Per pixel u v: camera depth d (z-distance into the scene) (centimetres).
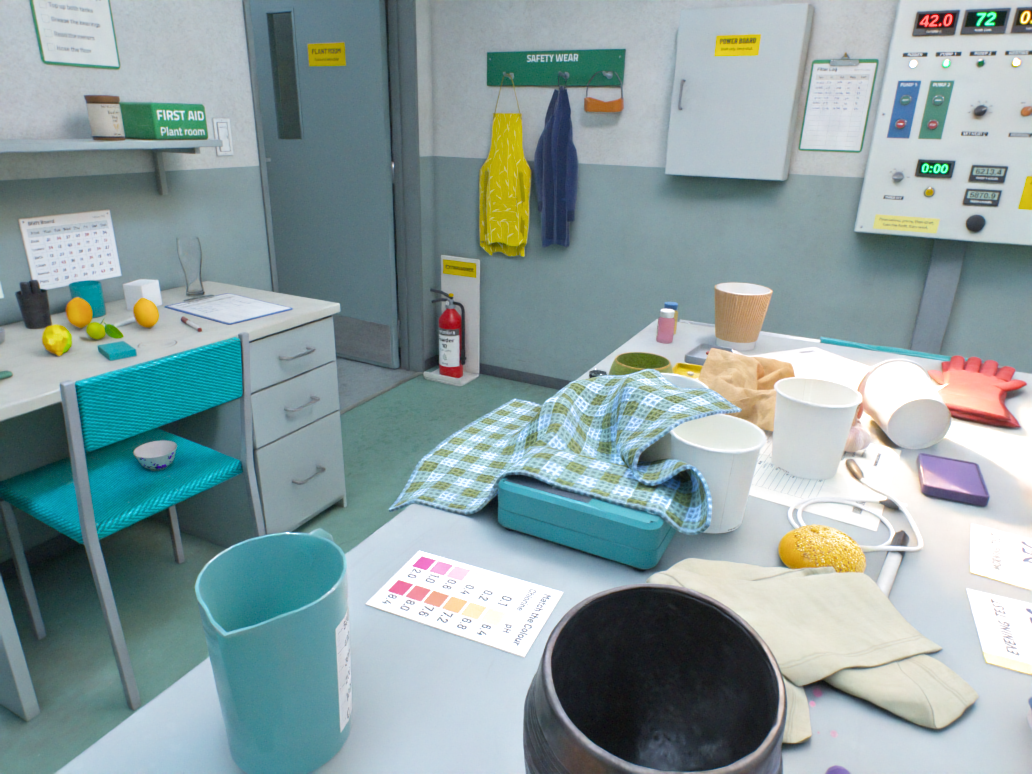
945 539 72.5
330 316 217.6
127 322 191.6
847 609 59.8
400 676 53.1
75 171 199.0
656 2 279.8
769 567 64.8
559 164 307.2
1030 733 49.4
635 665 40.2
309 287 391.3
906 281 268.9
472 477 82.2
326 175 360.6
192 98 226.9
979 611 61.6
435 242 364.2
